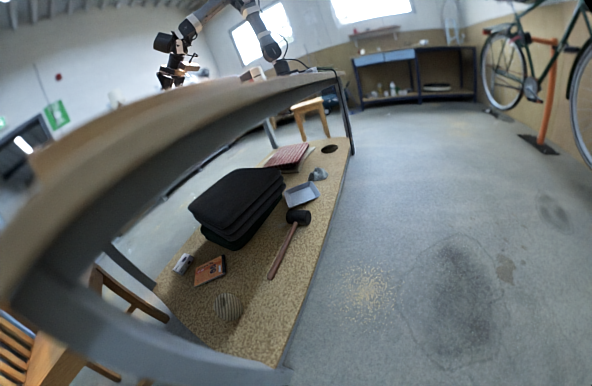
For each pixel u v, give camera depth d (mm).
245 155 2431
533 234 313
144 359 98
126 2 1155
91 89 1276
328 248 736
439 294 405
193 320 458
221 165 2480
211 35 2809
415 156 1054
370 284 540
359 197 930
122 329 90
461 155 873
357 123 2028
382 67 2314
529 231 332
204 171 2599
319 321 499
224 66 3287
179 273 644
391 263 571
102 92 1436
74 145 88
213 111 159
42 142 2233
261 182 702
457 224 556
